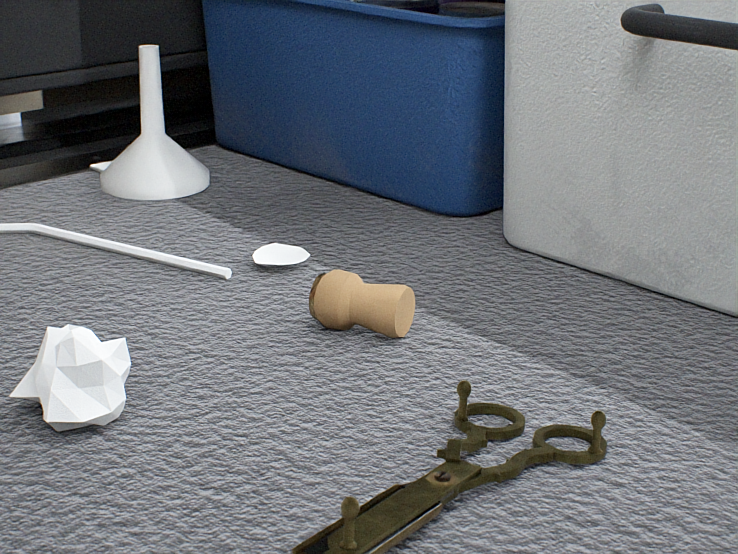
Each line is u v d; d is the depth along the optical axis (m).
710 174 0.605
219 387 0.537
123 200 0.800
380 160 0.800
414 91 0.759
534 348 0.581
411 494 0.428
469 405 0.514
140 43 0.894
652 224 0.638
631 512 0.443
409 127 0.771
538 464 0.476
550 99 0.665
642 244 0.646
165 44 0.910
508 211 0.712
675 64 0.603
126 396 0.527
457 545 0.421
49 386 0.485
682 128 0.610
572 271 0.683
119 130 0.955
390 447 0.487
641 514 0.442
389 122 0.783
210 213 0.776
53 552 0.414
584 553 0.418
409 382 0.544
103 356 0.489
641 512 0.443
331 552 0.386
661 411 0.520
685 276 0.632
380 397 0.529
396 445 0.489
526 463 0.467
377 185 0.809
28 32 0.827
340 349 0.577
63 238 0.720
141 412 0.513
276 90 0.859
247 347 0.578
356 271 0.679
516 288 0.657
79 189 0.823
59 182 0.838
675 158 0.617
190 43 0.926
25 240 0.721
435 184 0.769
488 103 0.746
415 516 0.416
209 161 0.895
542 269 0.686
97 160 0.886
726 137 0.593
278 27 0.837
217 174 0.863
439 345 0.583
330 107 0.821
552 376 0.552
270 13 0.839
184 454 0.479
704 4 0.582
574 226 0.677
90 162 0.881
